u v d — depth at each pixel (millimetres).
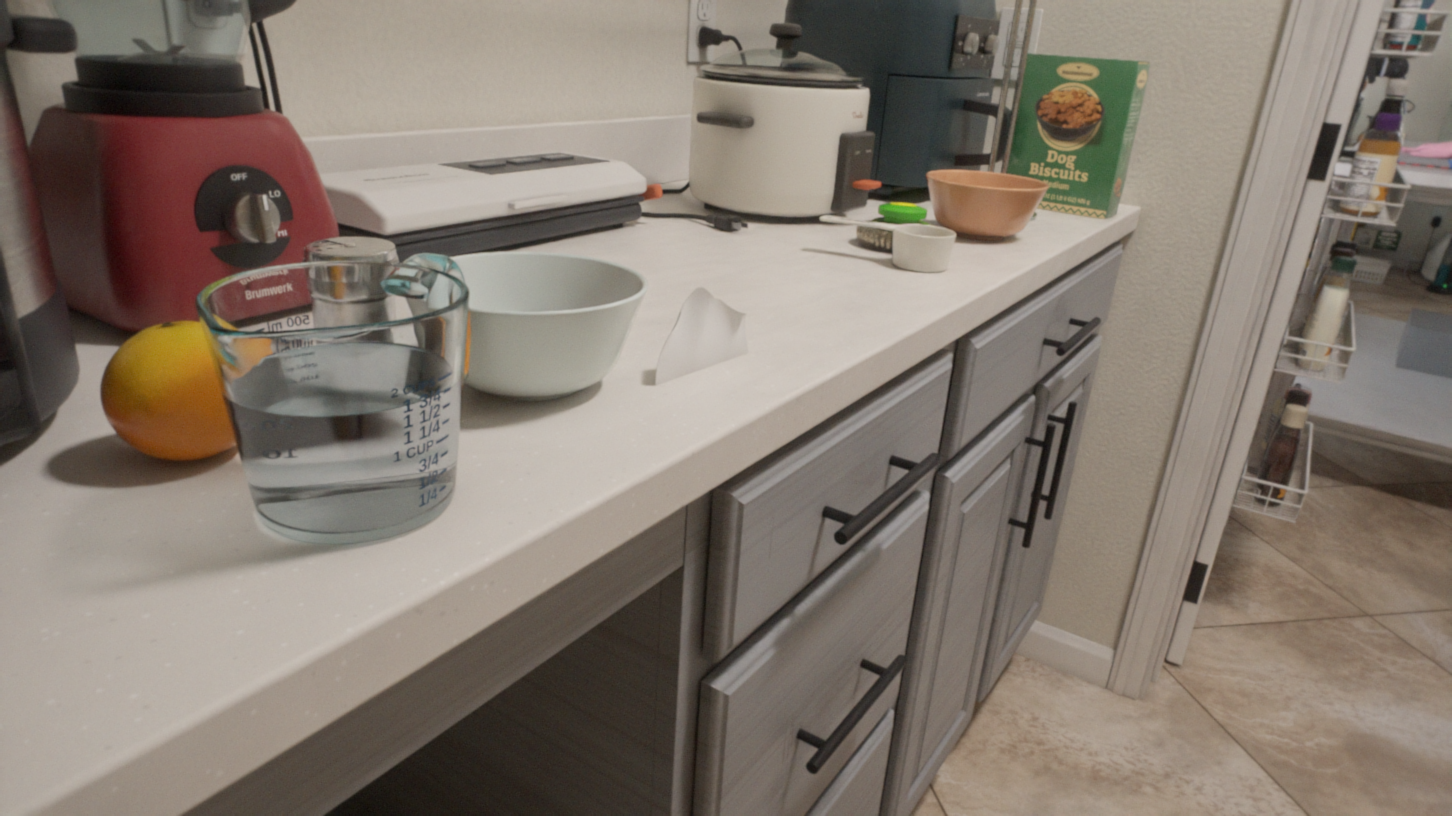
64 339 513
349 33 979
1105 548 1749
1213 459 1612
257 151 681
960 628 1263
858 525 723
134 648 352
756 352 721
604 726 723
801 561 736
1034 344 1187
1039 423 1355
